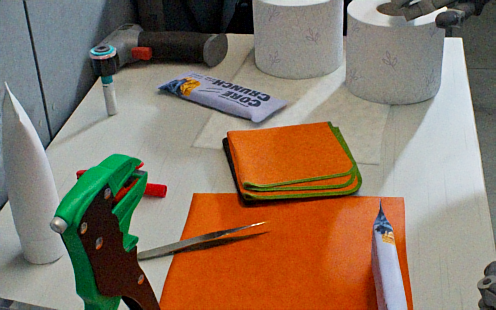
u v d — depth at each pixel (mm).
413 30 874
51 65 907
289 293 650
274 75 1000
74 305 651
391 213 738
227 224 736
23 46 835
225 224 736
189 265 687
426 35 883
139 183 523
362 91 931
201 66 1041
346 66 956
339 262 681
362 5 933
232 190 786
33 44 861
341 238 709
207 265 686
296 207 754
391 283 571
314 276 667
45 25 887
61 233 467
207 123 905
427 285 651
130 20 1180
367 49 901
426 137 855
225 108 918
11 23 806
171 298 651
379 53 894
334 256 688
